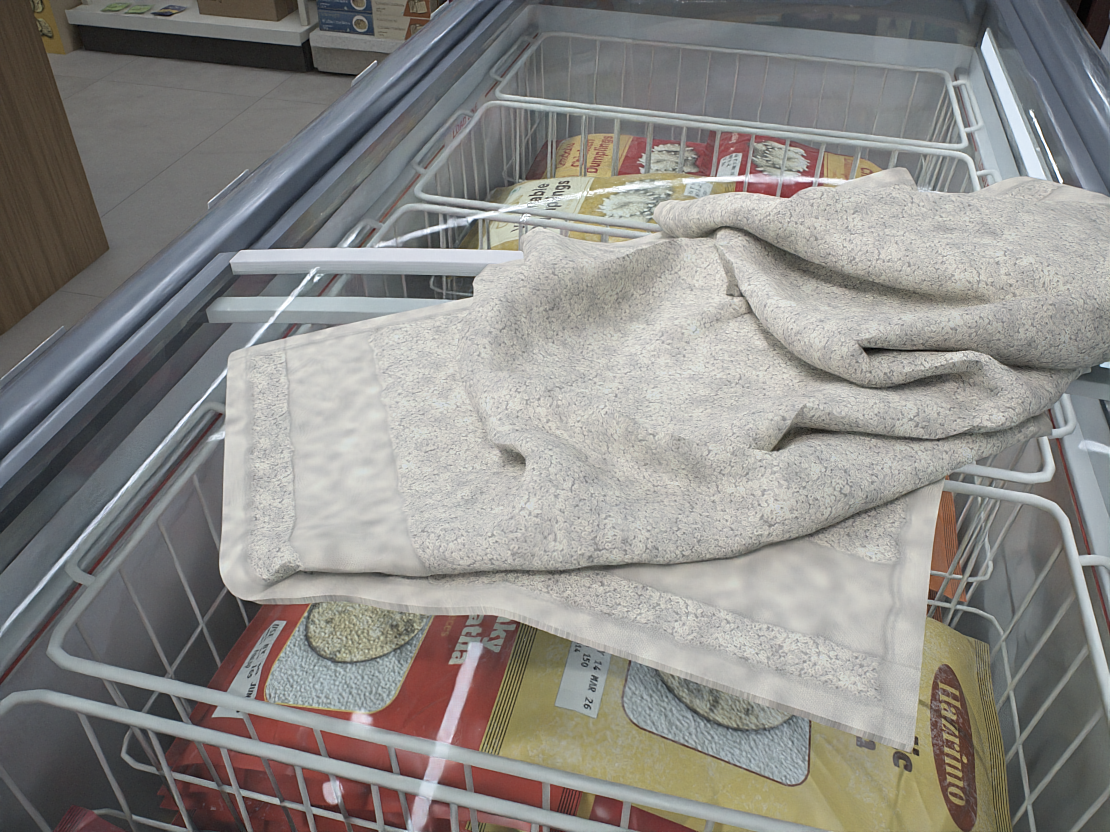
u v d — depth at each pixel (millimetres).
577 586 322
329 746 474
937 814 457
